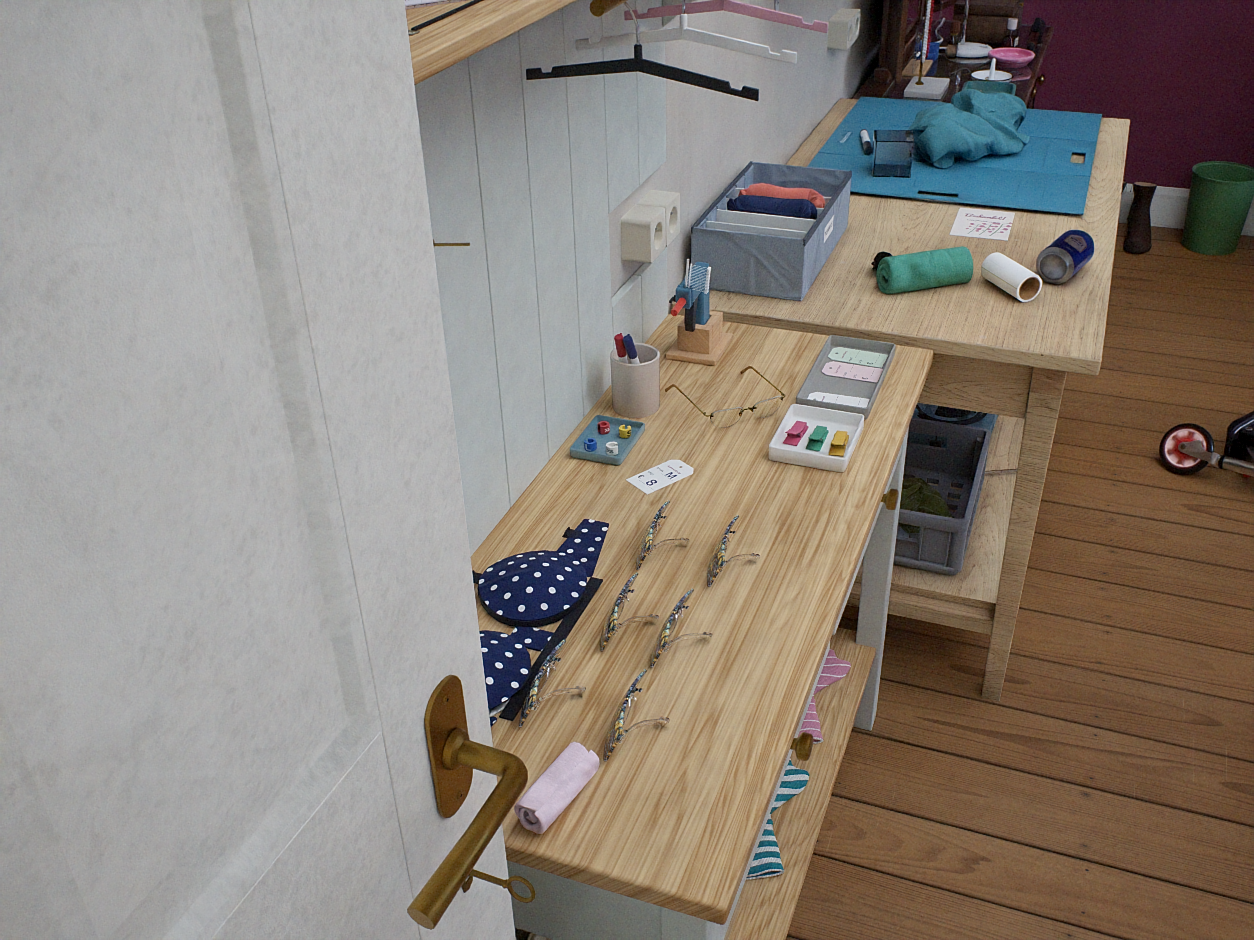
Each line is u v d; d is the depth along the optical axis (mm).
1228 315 3679
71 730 482
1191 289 3844
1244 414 3180
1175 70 4037
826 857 2010
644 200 1835
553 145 1472
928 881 1959
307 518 615
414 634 719
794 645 1303
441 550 730
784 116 2584
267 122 515
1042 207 2351
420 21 918
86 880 507
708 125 2094
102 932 522
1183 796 2094
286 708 619
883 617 2101
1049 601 2551
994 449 2689
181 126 478
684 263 2101
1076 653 2412
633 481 1584
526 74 1351
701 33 1404
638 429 1692
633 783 1144
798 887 1715
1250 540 2713
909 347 1889
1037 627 2482
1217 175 4100
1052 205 2358
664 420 1718
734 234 2023
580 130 1541
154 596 512
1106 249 2195
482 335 1381
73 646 475
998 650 2241
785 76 2533
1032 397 1955
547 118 1443
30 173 415
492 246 1366
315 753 666
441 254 1259
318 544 625
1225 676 2344
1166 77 4058
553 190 1495
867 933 1880
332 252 573
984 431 2505
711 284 2087
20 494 437
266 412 567
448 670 770
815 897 1939
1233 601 2534
